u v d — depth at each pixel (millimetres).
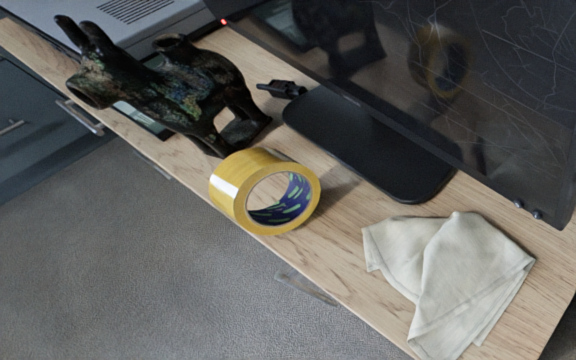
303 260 422
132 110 524
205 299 943
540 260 428
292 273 490
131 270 981
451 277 400
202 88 429
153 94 392
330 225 447
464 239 415
